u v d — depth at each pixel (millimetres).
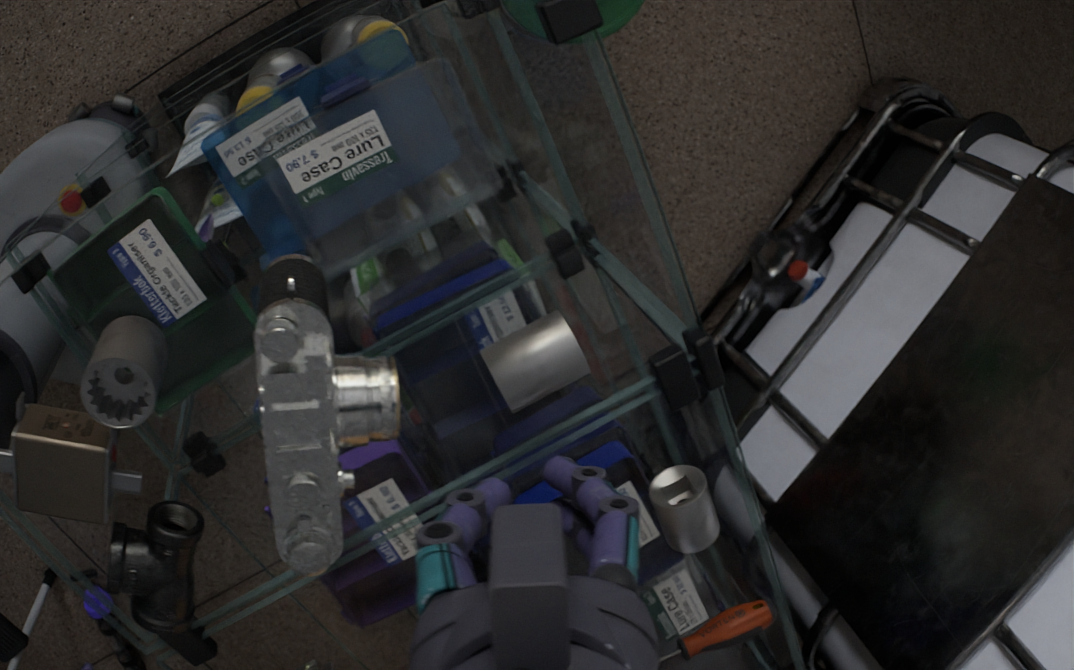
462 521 222
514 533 152
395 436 331
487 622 154
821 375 1358
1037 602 904
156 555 340
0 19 869
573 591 168
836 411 1302
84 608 1527
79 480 304
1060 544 880
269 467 308
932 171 1267
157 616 350
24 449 285
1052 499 906
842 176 1455
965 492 1018
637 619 170
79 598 1509
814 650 1164
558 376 358
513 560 143
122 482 326
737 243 1605
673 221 1527
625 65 1318
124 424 288
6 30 884
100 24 957
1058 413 939
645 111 1380
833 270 1425
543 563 142
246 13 1051
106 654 1616
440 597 177
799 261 1496
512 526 155
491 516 239
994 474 990
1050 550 886
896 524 1090
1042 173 1079
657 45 1314
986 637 921
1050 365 971
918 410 1130
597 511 218
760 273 1568
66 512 309
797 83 1442
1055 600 884
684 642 537
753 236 1608
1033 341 1005
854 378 1296
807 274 1494
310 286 295
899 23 1429
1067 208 1015
